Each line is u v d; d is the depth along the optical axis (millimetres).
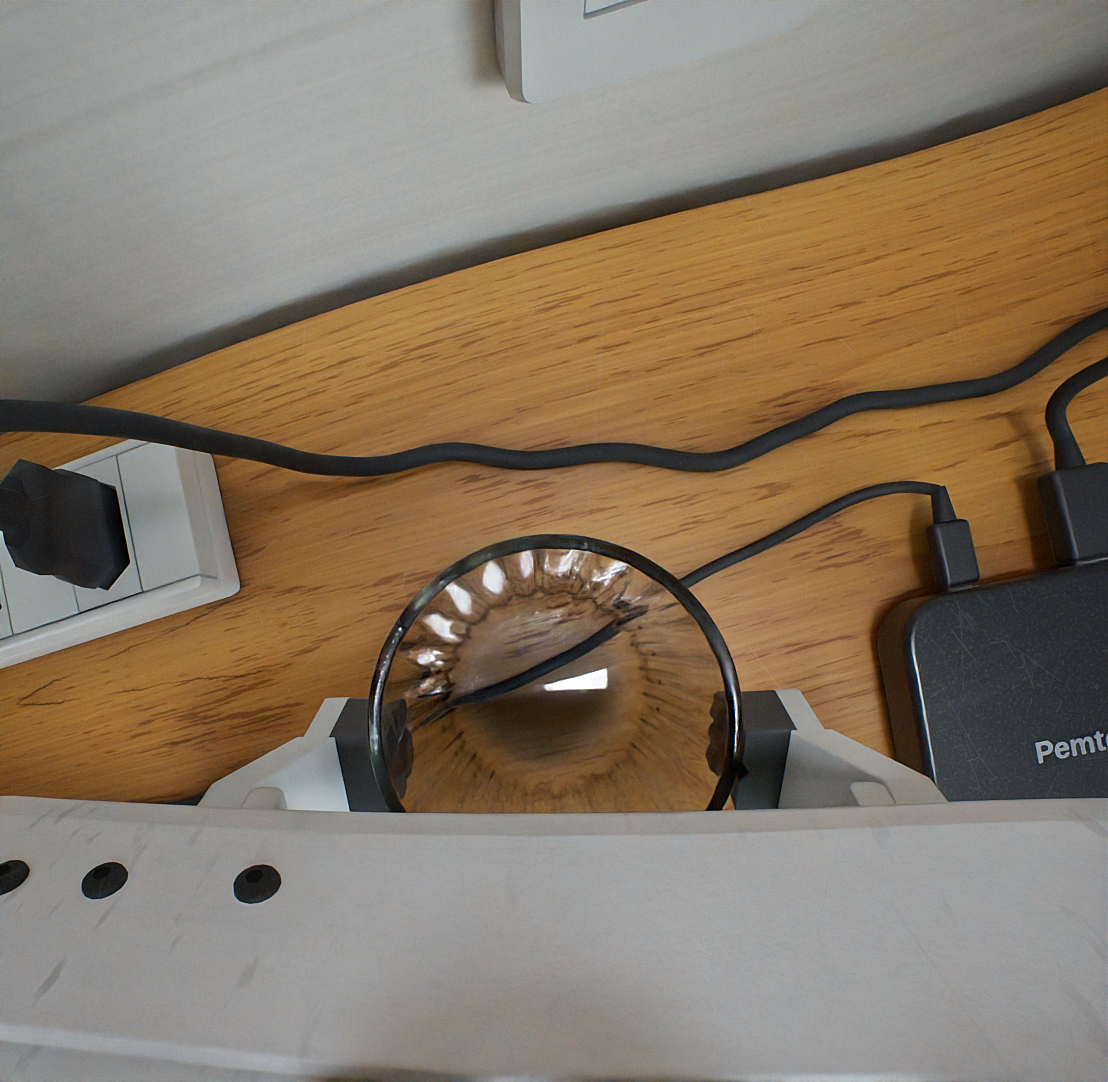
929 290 210
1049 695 183
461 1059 58
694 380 216
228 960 70
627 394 218
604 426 219
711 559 215
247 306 231
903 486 199
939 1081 53
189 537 197
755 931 68
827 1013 59
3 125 136
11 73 127
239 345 230
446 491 223
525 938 70
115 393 234
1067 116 207
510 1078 57
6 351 211
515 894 76
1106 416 204
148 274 197
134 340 229
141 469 199
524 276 222
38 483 167
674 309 218
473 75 157
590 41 140
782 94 188
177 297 213
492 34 146
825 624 211
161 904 77
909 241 211
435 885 78
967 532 193
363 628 224
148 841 88
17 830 90
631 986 64
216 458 230
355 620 224
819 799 113
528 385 221
